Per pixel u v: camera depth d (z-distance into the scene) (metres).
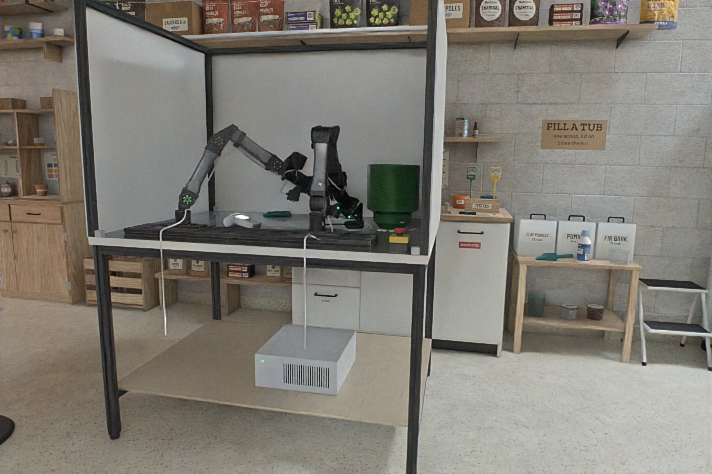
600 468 1.943
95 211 1.940
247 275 3.731
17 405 2.347
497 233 2.908
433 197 1.736
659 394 2.573
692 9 2.997
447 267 3.002
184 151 2.614
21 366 2.783
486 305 2.987
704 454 2.033
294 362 2.074
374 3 3.261
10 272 4.012
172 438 2.113
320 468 1.930
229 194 2.897
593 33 2.991
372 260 1.718
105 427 2.182
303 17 3.304
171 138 2.488
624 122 3.181
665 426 2.256
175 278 3.784
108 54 2.003
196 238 1.858
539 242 3.114
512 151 3.357
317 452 2.036
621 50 3.119
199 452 2.017
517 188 3.388
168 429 2.182
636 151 3.192
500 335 2.997
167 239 1.884
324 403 1.990
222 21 3.483
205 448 2.046
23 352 2.981
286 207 2.837
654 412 2.385
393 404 1.991
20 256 3.964
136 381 2.146
